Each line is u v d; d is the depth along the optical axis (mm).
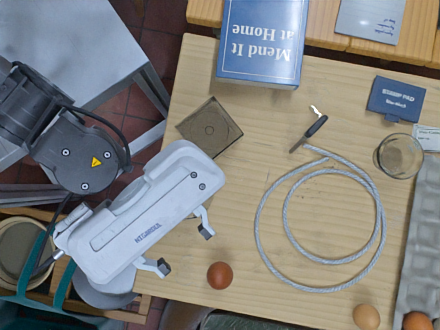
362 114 687
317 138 685
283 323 1315
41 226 1141
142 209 468
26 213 1156
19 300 1114
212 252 674
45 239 490
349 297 670
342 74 691
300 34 645
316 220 677
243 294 670
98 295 1182
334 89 690
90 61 660
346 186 680
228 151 684
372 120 686
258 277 672
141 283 672
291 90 690
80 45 661
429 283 648
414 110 673
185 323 1218
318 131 685
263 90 690
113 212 457
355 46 675
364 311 626
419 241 666
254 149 684
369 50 676
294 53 643
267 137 685
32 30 663
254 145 684
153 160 482
